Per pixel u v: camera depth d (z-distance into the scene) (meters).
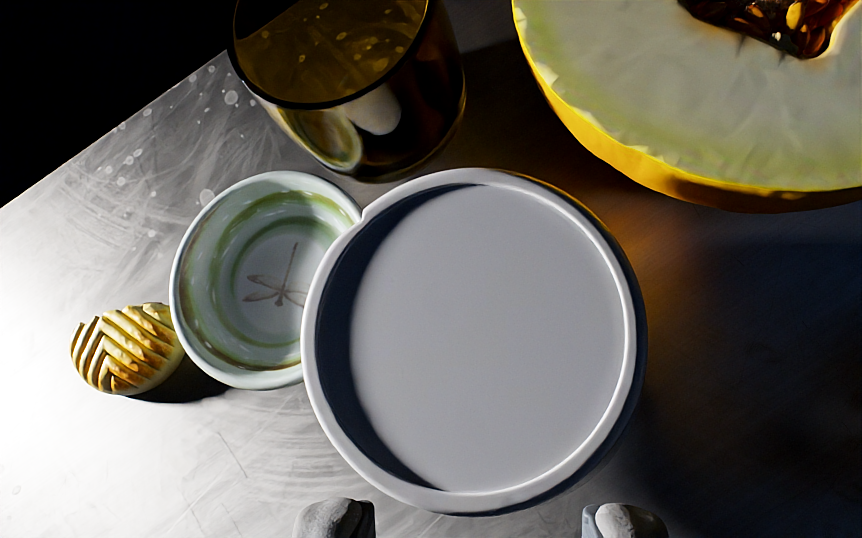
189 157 0.312
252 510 0.259
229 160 0.306
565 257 0.169
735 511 0.221
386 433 0.168
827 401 0.223
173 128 0.319
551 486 0.154
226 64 0.322
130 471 0.276
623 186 0.259
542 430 0.159
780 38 0.173
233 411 0.272
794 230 0.240
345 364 0.175
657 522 0.101
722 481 0.224
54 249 0.316
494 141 0.277
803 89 0.168
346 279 0.181
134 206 0.312
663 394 0.236
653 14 0.183
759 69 0.172
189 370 0.282
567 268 0.168
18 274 0.317
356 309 0.178
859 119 0.163
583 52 0.185
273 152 0.302
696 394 0.233
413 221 0.181
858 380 0.223
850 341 0.226
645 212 0.255
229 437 0.269
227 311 0.275
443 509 0.158
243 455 0.266
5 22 1.596
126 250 0.306
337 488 0.254
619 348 0.160
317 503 0.110
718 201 0.183
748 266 0.241
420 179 0.183
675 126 0.173
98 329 0.280
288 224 0.279
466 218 0.178
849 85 0.165
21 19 1.586
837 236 0.236
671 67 0.178
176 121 0.319
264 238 0.281
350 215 0.261
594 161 0.265
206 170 0.308
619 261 0.164
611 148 0.183
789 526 0.216
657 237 0.251
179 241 0.301
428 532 0.242
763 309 0.235
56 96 1.492
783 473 0.220
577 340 0.163
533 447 0.159
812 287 0.234
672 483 0.227
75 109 1.468
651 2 0.184
